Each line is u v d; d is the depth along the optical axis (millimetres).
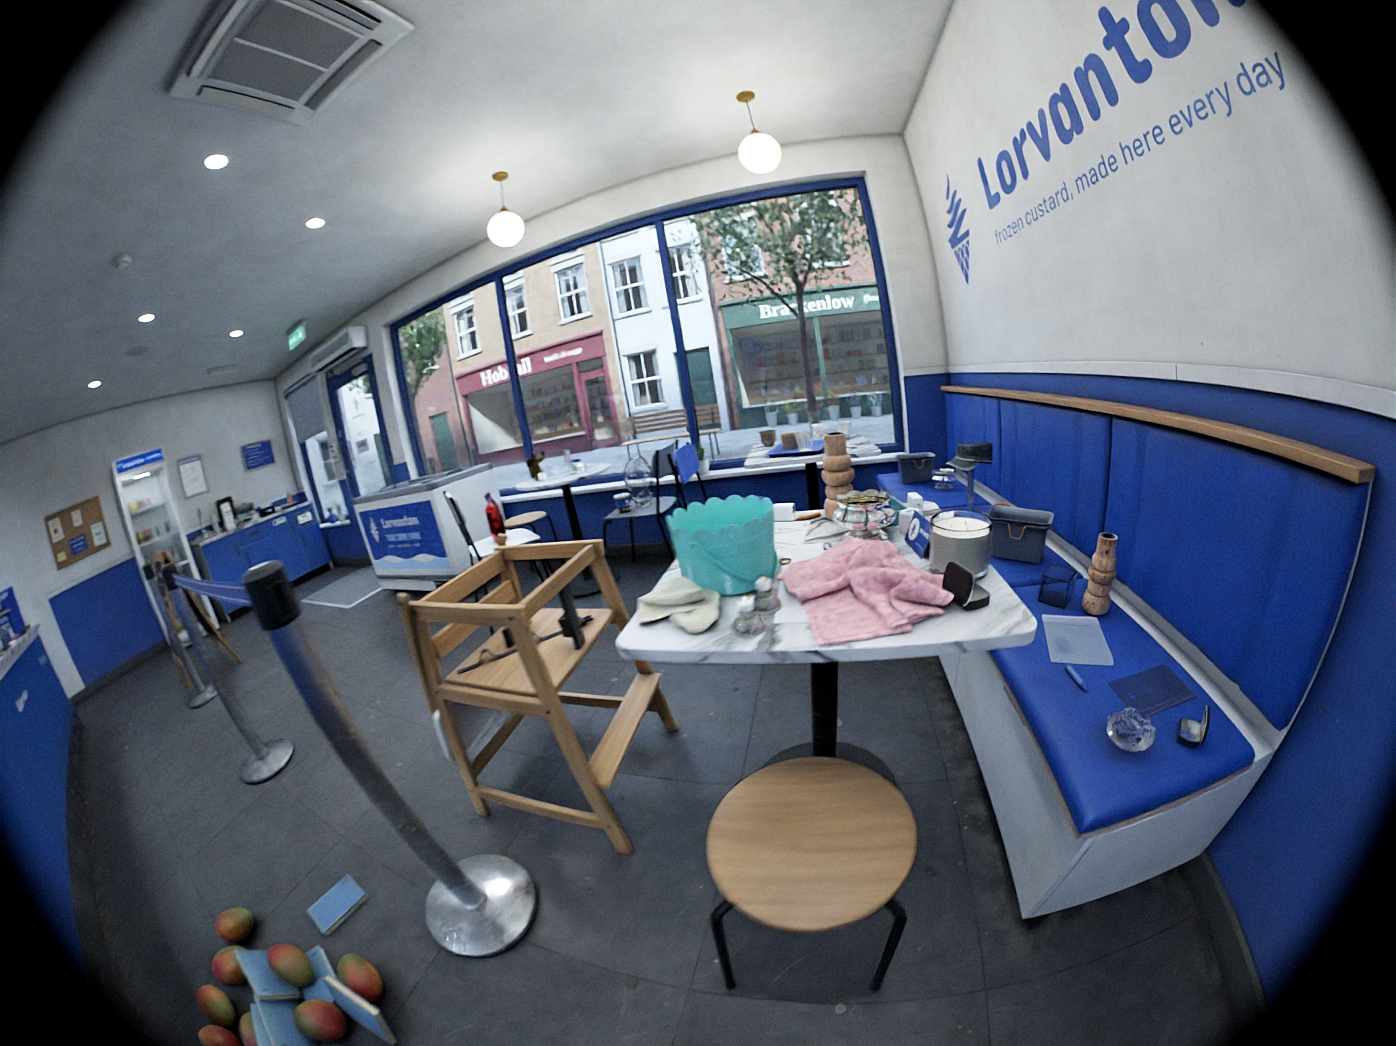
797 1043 380
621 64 1167
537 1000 494
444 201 1913
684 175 2201
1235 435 353
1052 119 626
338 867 748
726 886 446
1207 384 453
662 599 673
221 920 346
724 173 2145
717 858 492
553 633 1091
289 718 1449
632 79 1282
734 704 1438
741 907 412
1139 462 675
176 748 1029
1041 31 430
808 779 605
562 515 3156
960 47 826
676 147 1945
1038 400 1125
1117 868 347
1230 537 388
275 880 619
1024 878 482
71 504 1233
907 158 1837
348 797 1037
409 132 1198
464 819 1009
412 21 611
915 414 2332
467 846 911
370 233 1913
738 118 1694
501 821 1010
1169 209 396
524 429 3132
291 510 3671
